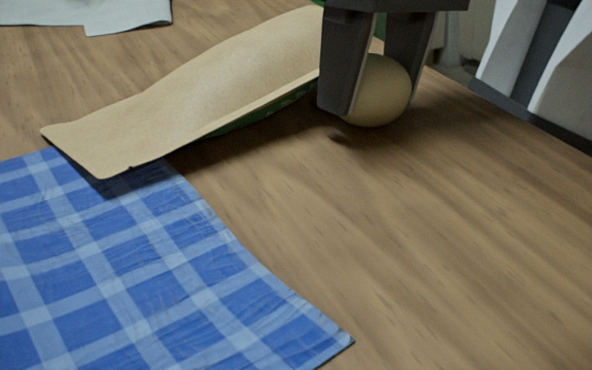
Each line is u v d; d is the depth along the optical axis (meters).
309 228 0.340
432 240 0.327
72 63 0.562
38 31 0.642
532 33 0.853
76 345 0.273
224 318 0.283
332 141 0.421
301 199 0.364
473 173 0.380
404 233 0.333
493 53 0.839
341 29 0.396
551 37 0.833
